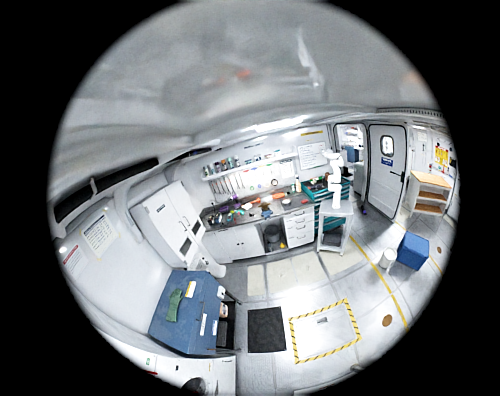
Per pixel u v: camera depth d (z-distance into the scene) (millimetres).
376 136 1379
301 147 1787
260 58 93
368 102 275
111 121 69
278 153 1722
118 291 310
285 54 85
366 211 1983
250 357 503
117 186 502
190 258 1069
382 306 429
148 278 671
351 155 4621
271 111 411
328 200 1531
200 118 278
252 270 1794
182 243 1039
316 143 1752
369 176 1926
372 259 1097
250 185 2030
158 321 394
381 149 1364
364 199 2228
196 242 1278
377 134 1333
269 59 97
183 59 58
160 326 356
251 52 78
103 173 183
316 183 1843
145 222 759
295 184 2037
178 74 79
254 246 1863
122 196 557
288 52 80
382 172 1506
